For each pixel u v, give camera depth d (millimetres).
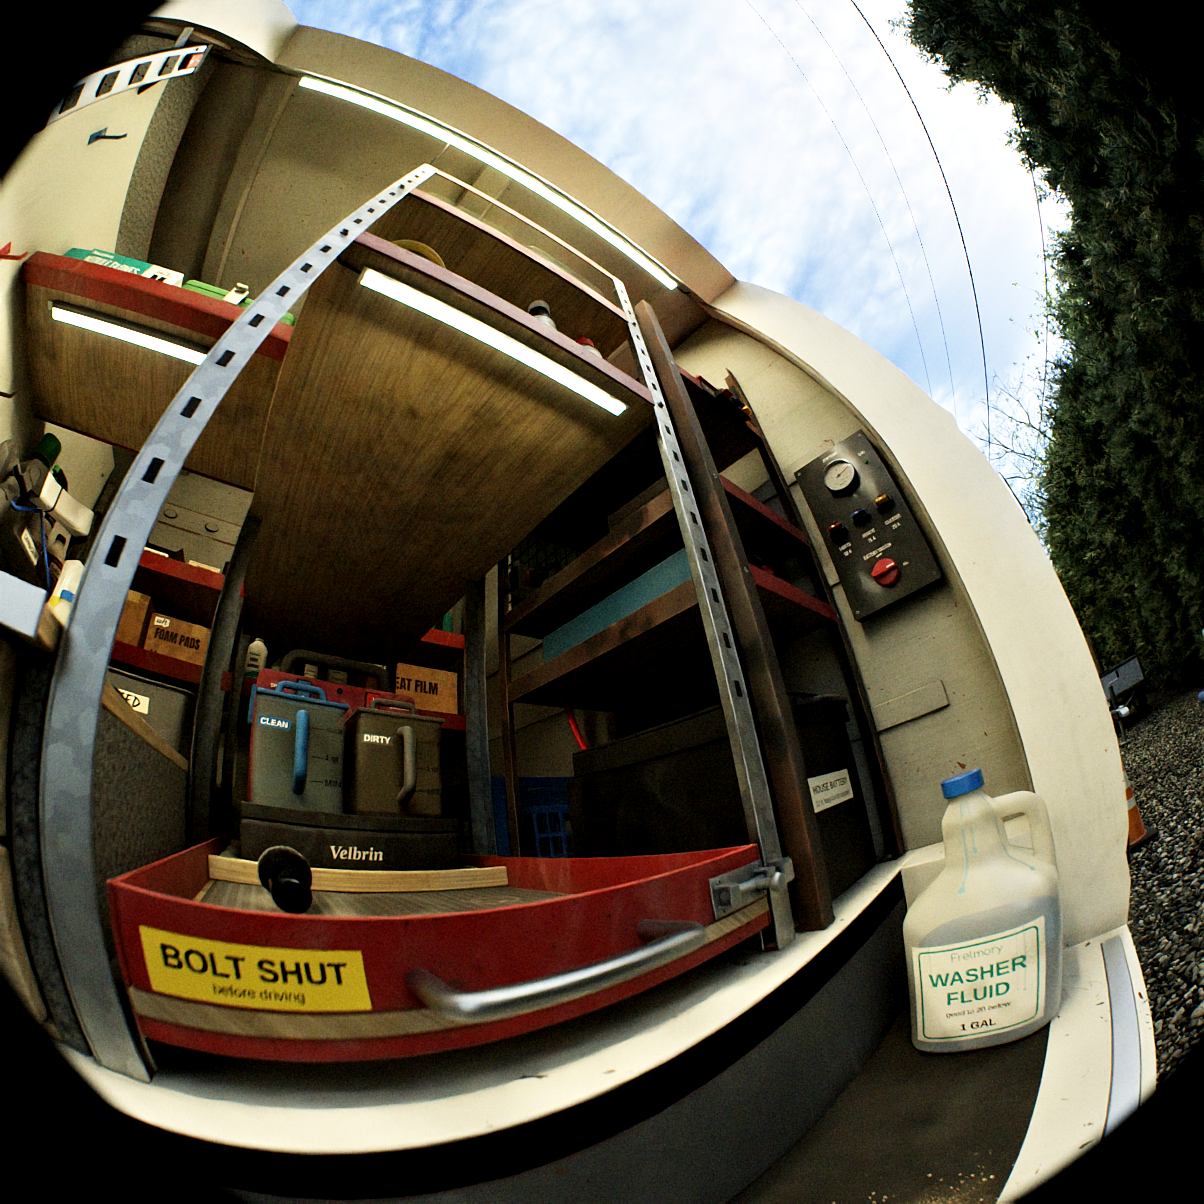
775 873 280
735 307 910
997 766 442
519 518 776
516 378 532
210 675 484
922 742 535
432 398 532
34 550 347
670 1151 100
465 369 505
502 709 776
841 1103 162
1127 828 224
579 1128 96
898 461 604
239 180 495
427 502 701
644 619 575
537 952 177
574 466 687
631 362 1276
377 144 571
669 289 1021
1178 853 512
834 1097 173
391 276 373
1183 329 950
